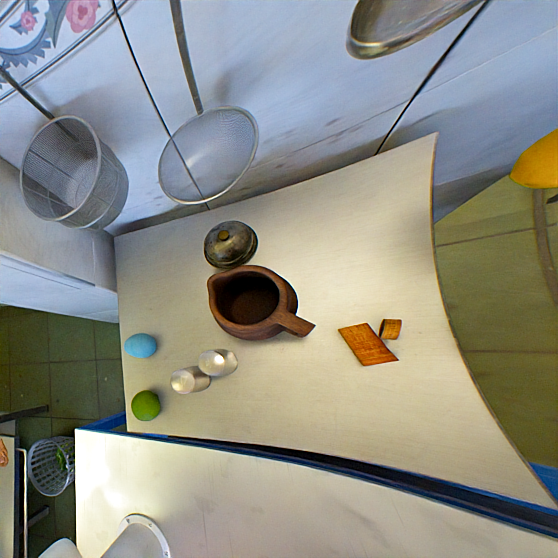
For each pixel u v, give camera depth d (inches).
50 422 72.46
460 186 35.44
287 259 26.54
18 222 23.67
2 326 82.35
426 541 24.06
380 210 24.52
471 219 45.03
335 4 16.76
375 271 24.24
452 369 22.79
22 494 75.05
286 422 25.86
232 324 21.88
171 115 20.06
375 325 24.00
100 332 67.39
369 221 24.66
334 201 25.58
